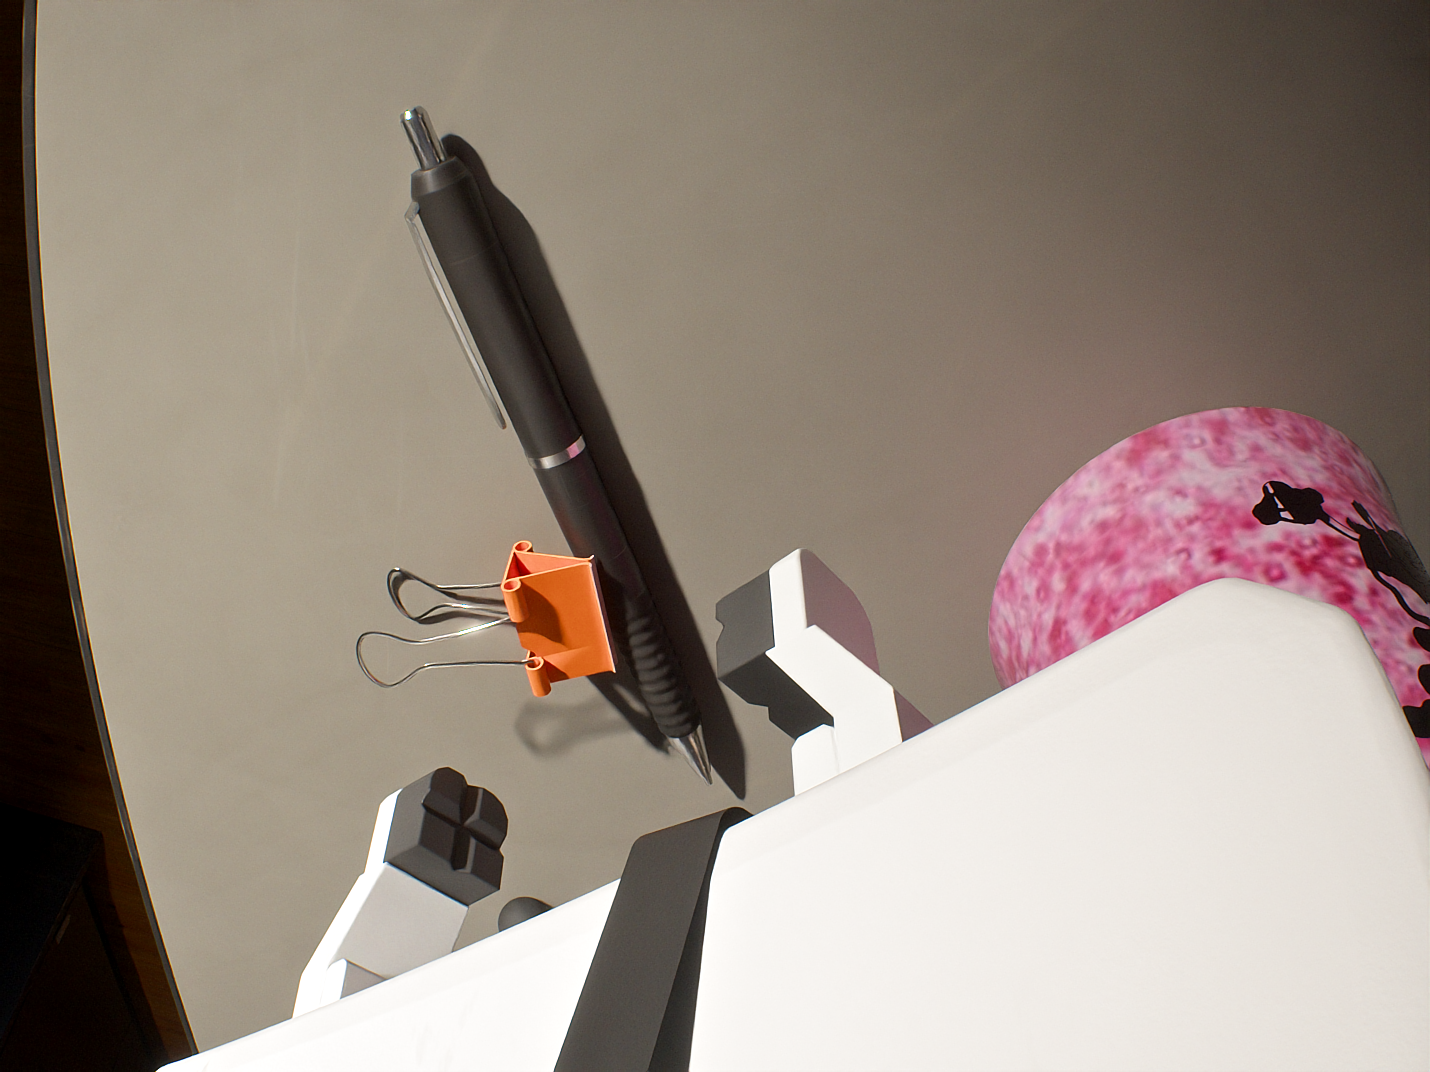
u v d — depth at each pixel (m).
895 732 0.109
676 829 0.111
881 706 0.113
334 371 0.174
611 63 0.147
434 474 0.185
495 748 0.221
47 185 0.154
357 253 0.162
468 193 0.150
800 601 0.136
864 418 0.178
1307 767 0.069
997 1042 0.073
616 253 0.163
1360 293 0.162
